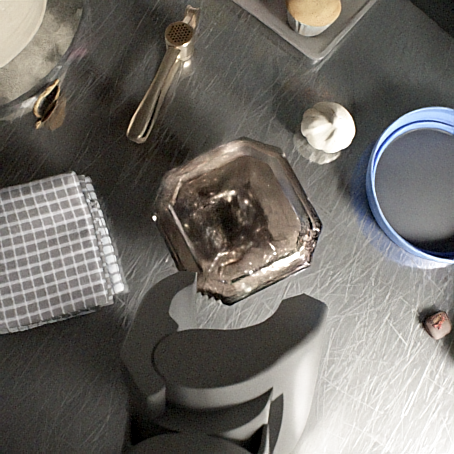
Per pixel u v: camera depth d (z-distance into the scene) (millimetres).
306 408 251
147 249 520
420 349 496
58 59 546
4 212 458
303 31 543
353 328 501
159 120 545
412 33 559
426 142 531
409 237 514
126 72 556
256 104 546
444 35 558
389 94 545
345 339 499
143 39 562
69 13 557
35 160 539
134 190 531
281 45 558
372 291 507
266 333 221
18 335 507
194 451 167
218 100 547
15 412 493
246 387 192
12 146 543
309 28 530
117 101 550
